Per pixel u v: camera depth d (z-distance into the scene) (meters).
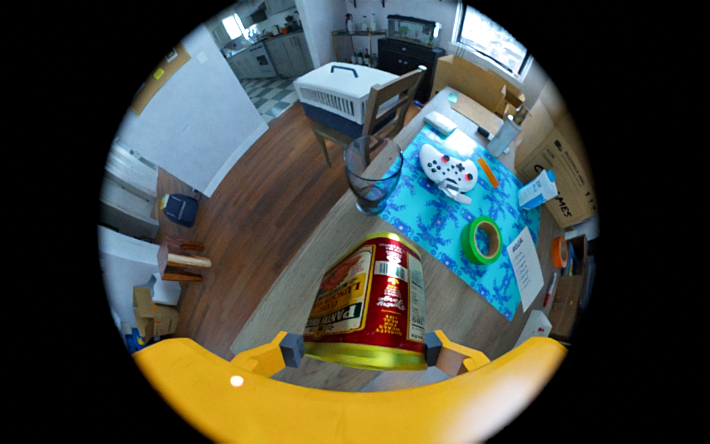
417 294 0.083
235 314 1.039
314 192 1.220
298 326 0.296
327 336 0.075
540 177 0.194
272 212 1.223
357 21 0.873
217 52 0.438
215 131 1.028
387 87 0.394
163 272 0.681
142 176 1.439
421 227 0.319
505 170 0.327
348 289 0.089
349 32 0.929
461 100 0.418
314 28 0.815
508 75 0.499
